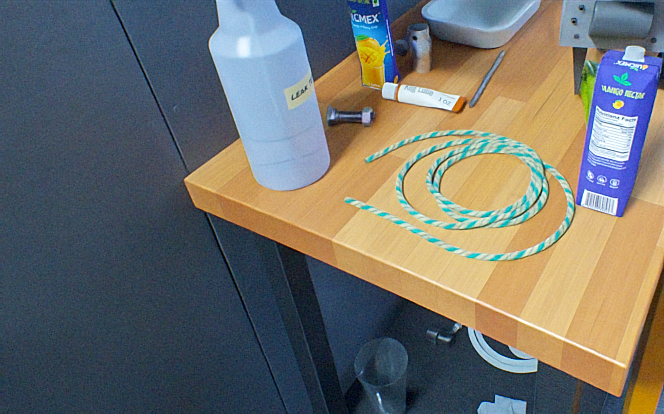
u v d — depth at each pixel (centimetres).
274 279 77.6
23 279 54.9
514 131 70.1
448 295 52.8
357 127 72.6
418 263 54.8
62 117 53.4
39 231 54.7
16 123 50.5
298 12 75.4
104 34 54.5
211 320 77.6
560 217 58.5
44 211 54.5
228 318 80.5
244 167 67.6
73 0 51.5
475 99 74.9
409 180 64.1
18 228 53.2
